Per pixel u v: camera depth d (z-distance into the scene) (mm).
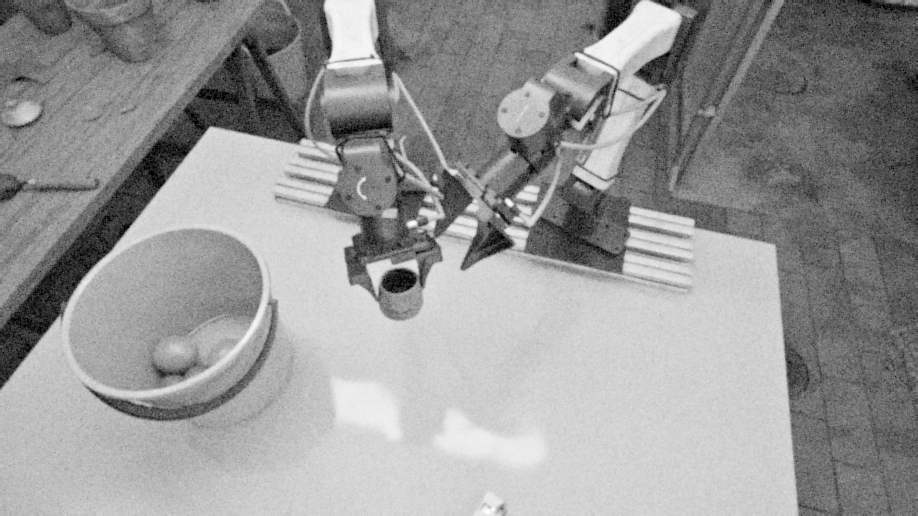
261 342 759
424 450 855
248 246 785
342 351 952
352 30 630
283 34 2522
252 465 839
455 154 2338
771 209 2179
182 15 1608
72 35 1543
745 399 910
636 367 941
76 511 798
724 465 848
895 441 1647
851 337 1850
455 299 1016
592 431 876
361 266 613
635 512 807
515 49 2785
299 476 830
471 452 854
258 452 850
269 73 1917
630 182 2255
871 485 1572
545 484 828
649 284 1031
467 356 949
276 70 2316
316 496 814
